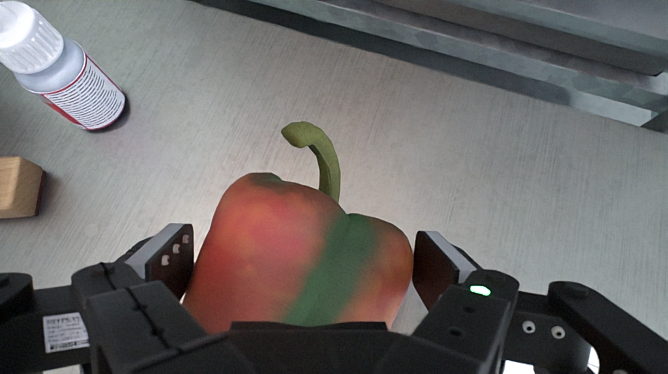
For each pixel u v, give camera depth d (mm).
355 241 123
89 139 201
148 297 69
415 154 201
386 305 120
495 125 207
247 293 108
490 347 61
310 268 112
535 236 187
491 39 433
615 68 423
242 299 108
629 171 199
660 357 70
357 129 205
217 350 52
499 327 67
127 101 209
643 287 180
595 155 202
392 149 202
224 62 218
